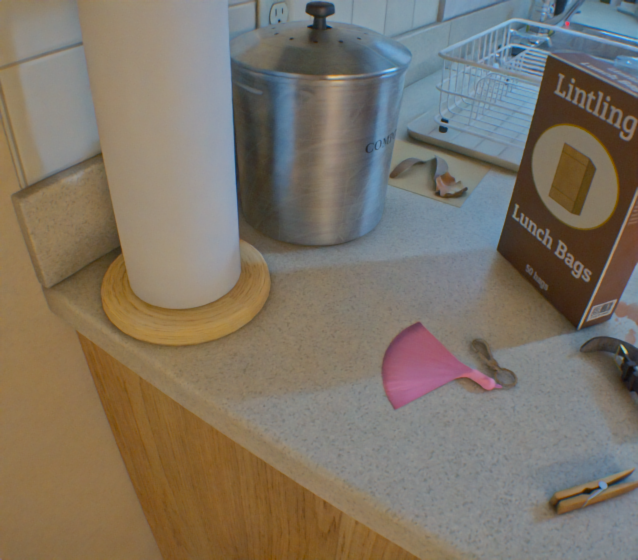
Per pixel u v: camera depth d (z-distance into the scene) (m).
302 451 0.374
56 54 0.426
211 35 0.343
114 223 0.539
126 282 0.488
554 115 0.454
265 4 0.606
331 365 0.440
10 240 0.465
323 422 0.394
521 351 0.458
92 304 0.486
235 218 0.456
